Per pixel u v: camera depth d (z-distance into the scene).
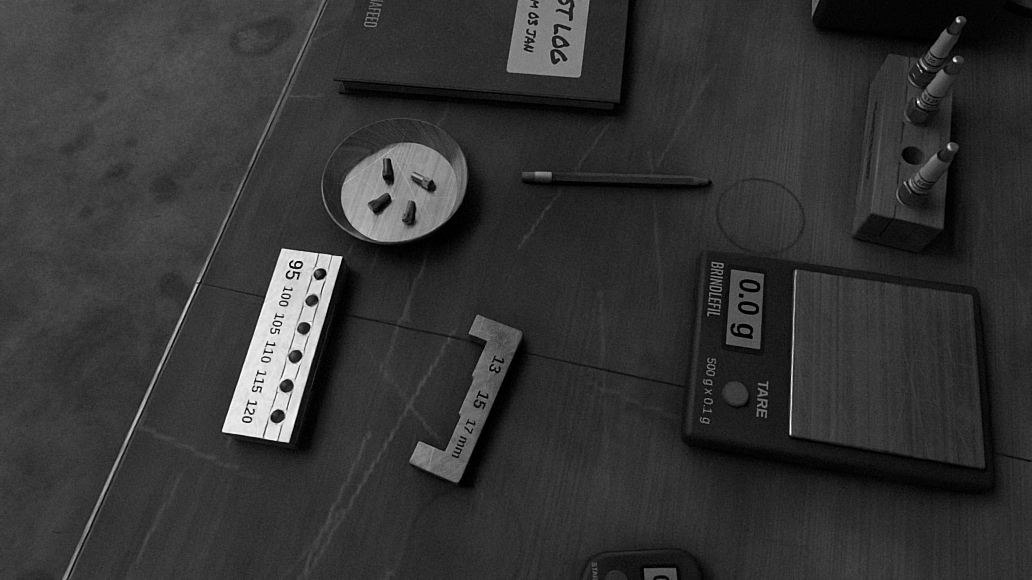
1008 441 0.434
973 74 0.543
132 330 1.465
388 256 0.499
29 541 1.305
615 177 0.510
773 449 0.417
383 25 0.562
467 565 0.417
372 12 0.568
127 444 0.453
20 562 1.291
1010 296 0.471
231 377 0.468
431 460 0.430
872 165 0.483
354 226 0.505
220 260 0.502
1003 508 0.418
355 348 0.473
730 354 0.440
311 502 0.434
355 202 0.513
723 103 0.541
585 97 0.528
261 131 1.652
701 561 0.413
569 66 0.539
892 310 0.442
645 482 0.432
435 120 0.544
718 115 0.536
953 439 0.409
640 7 0.581
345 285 0.491
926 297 0.444
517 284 0.487
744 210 0.503
